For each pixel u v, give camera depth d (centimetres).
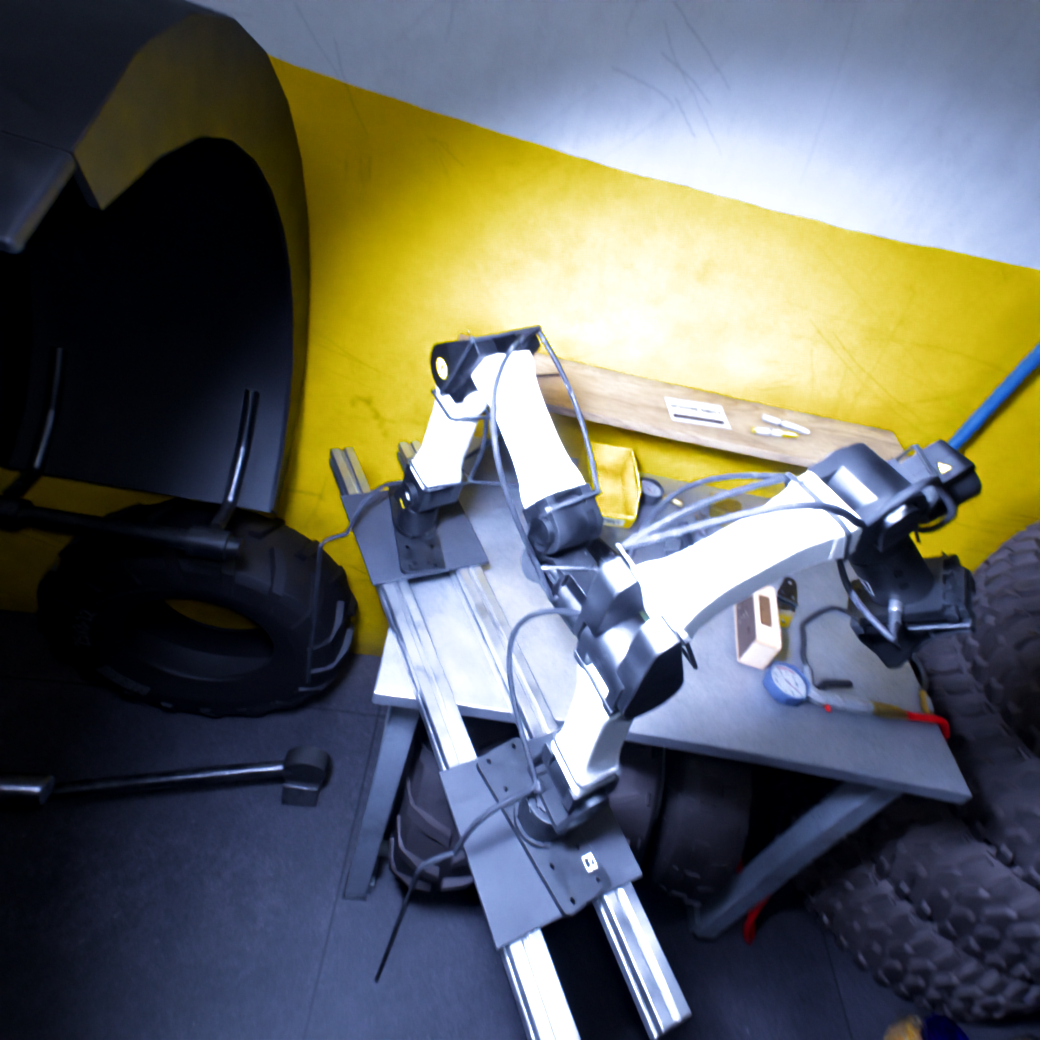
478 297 129.6
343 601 164.6
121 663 167.7
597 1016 162.0
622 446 152.6
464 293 129.2
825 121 110.4
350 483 124.3
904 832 160.1
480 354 82.0
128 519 152.6
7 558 180.4
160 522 150.1
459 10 102.0
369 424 150.0
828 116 110.0
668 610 57.2
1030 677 135.1
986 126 111.4
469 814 88.9
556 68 106.0
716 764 150.3
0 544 177.0
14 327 124.4
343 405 146.8
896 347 135.7
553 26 102.8
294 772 167.1
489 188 116.9
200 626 186.3
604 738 71.5
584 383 133.4
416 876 84.6
